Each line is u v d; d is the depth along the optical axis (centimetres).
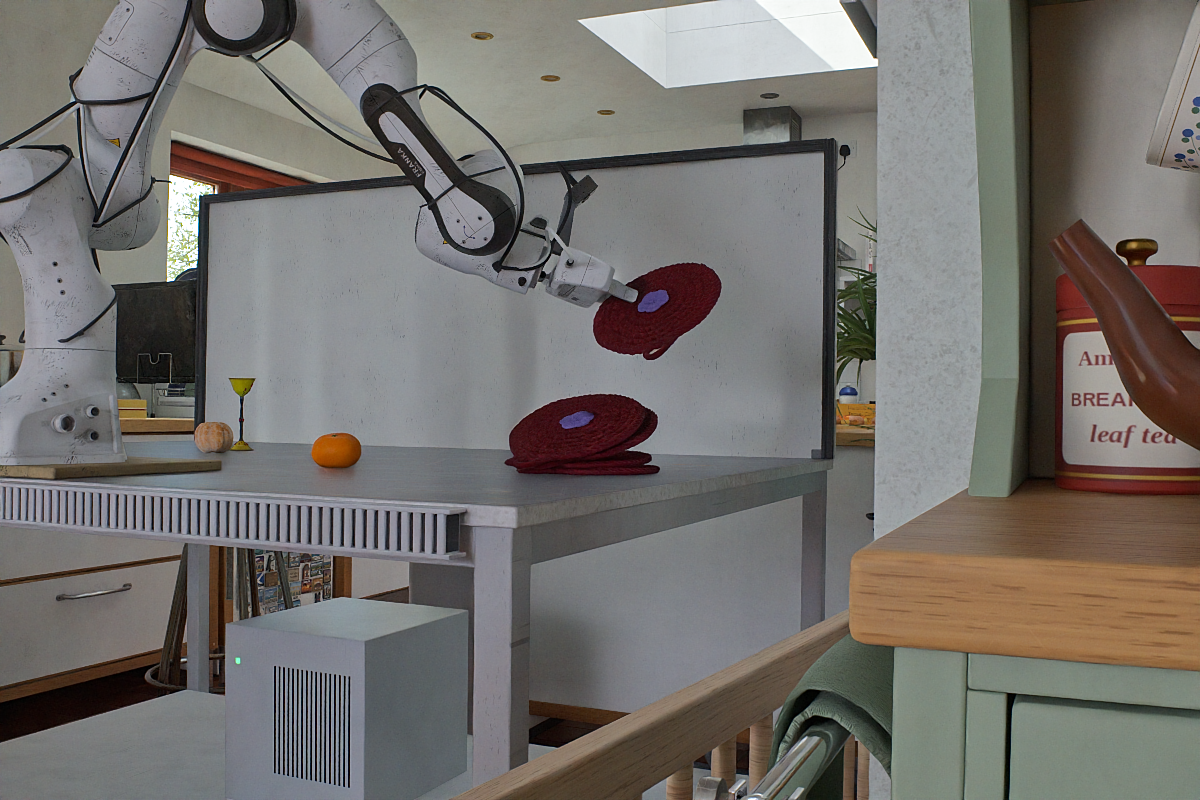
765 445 223.6
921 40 75.3
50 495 119.3
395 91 139.9
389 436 261.3
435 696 208.6
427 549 99.3
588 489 122.5
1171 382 41.4
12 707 340.1
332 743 190.7
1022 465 64.0
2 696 294.2
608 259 239.0
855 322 270.5
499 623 100.8
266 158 484.5
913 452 75.2
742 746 316.0
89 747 227.8
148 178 145.0
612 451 150.3
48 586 308.4
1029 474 70.3
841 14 467.7
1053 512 45.4
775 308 223.2
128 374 400.4
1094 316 58.3
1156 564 29.4
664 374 233.1
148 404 424.5
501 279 158.1
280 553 306.4
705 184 230.4
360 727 188.3
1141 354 41.9
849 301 527.4
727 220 228.0
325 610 216.0
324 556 426.4
